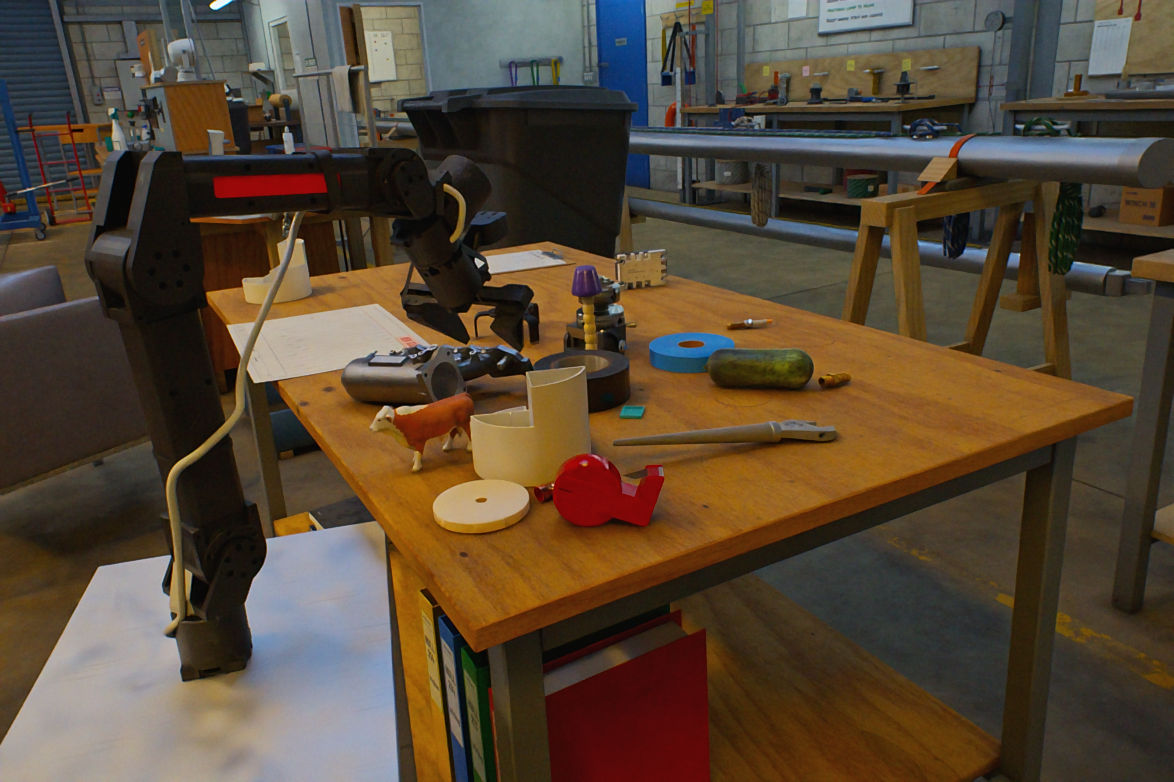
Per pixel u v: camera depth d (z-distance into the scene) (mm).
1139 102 4609
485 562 841
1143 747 1665
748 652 1609
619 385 1206
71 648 867
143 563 1014
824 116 6461
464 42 9801
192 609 792
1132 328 4009
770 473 986
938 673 1880
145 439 2663
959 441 1040
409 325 1697
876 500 950
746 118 3460
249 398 2122
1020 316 4290
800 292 5003
